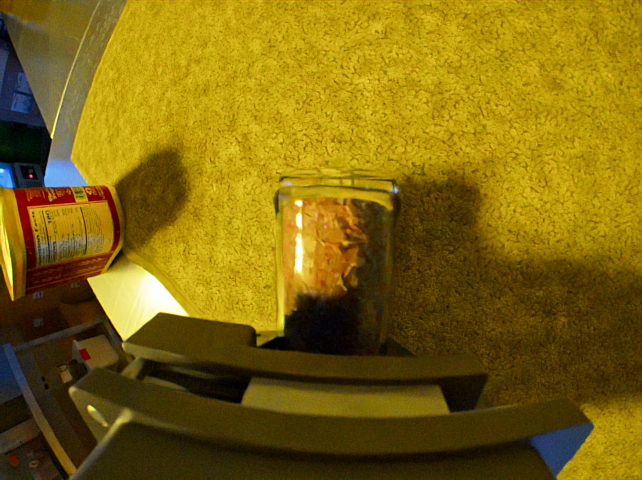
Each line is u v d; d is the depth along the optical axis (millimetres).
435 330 104
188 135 138
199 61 131
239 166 127
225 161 130
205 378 55
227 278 137
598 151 72
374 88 101
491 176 90
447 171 96
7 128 1729
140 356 51
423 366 50
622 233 72
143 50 150
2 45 1101
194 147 137
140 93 153
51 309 1450
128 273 182
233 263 135
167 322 61
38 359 1416
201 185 137
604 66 65
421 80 94
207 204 137
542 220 84
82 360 1206
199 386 53
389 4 93
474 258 96
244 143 125
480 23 81
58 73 228
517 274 90
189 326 60
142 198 148
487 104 86
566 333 83
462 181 94
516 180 86
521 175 86
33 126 2220
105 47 178
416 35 91
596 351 78
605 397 77
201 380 55
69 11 216
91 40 190
